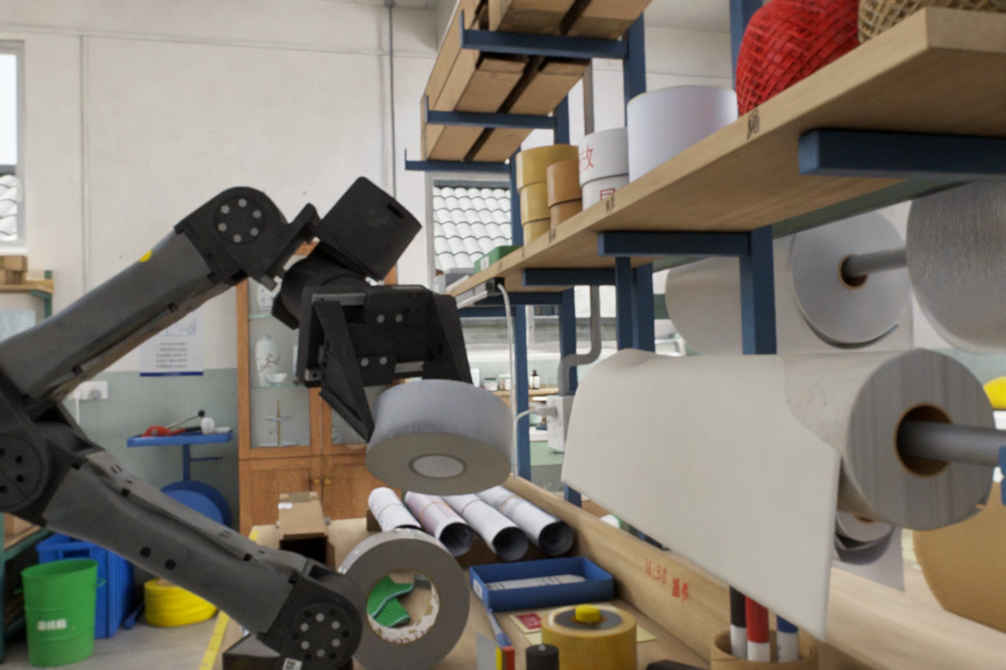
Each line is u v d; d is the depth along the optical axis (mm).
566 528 1244
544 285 1011
